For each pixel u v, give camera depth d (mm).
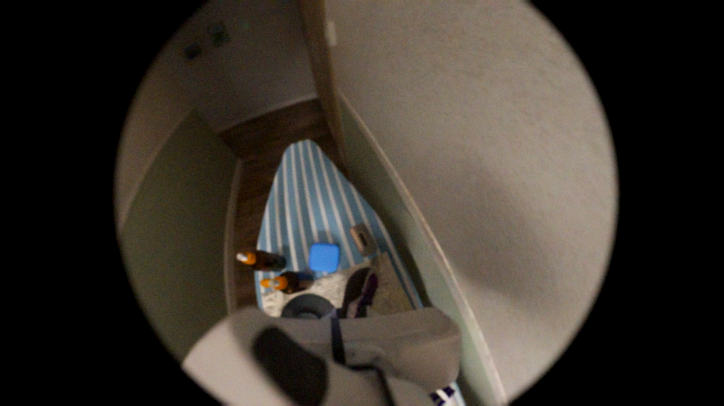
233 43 1201
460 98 112
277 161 1652
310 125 2039
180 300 425
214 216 986
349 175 1322
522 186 84
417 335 93
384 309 258
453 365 63
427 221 256
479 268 151
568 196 51
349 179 1374
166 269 420
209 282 701
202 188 911
